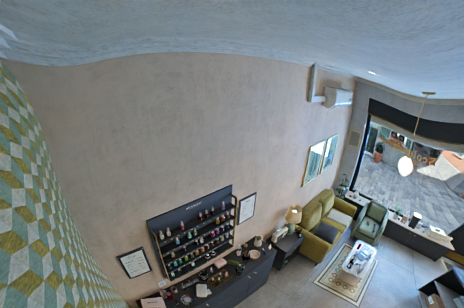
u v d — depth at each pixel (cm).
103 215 110.6
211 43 116.6
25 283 30.6
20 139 46.1
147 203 132.9
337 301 226.8
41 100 65.2
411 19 27.2
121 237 124.9
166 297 163.6
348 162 409.3
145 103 108.7
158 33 76.9
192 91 127.1
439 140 243.3
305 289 260.9
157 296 163.2
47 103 67.1
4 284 27.5
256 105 172.4
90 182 98.8
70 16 35.0
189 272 192.2
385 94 300.8
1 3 35.6
